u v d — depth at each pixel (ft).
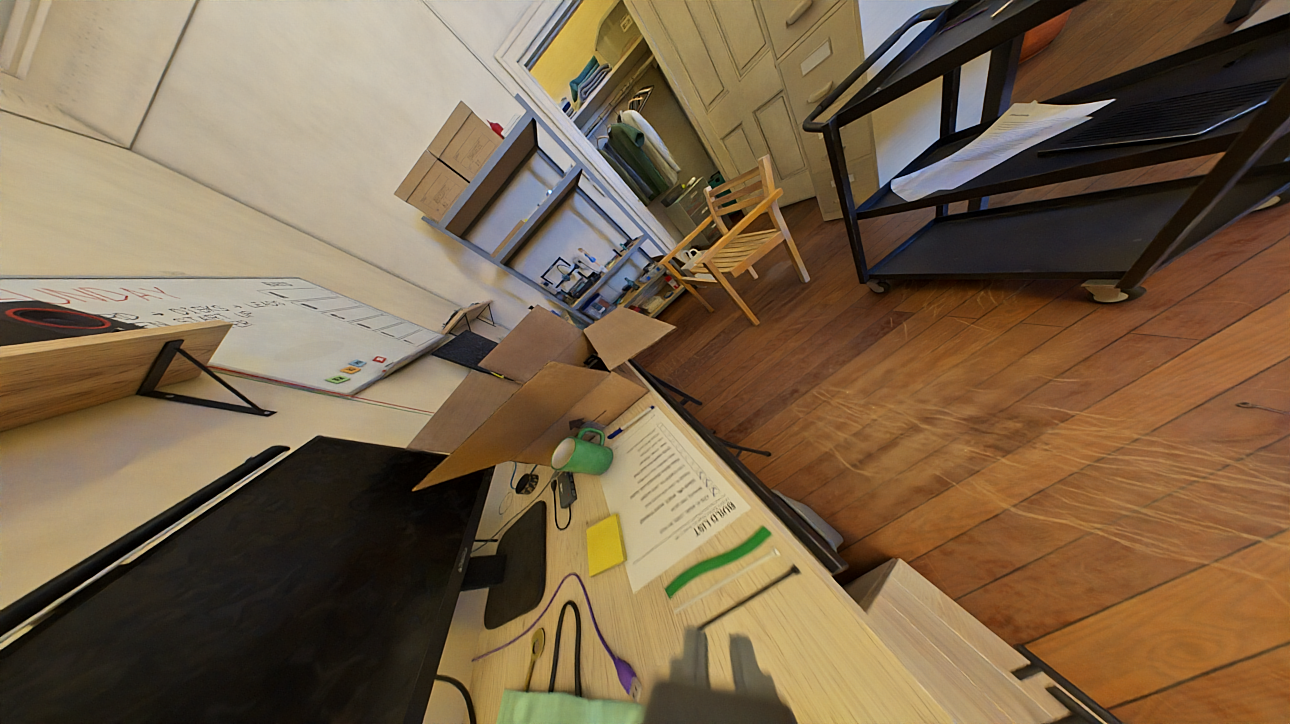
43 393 1.209
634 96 6.621
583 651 0.954
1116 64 3.330
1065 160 1.722
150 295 2.164
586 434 1.817
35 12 3.175
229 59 3.956
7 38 3.187
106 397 1.454
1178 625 1.272
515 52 4.811
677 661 0.330
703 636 0.394
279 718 0.724
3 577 0.935
